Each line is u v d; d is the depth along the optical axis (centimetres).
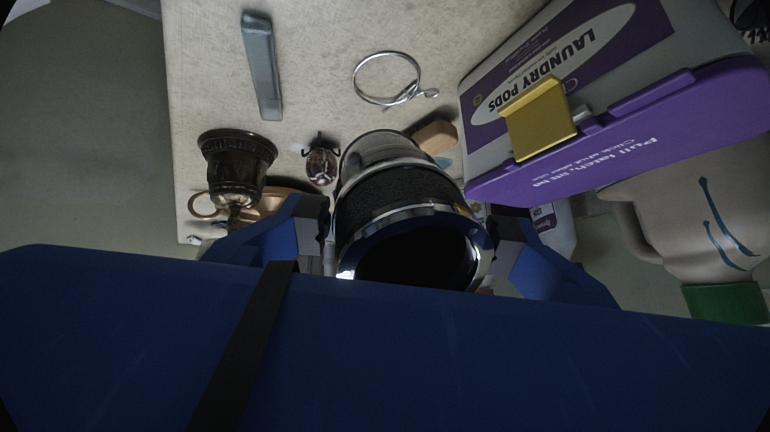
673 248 31.4
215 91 29.0
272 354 5.1
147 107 93.0
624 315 6.5
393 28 23.9
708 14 15.0
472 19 23.6
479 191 26.7
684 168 30.1
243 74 27.2
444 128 33.9
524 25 24.3
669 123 17.6
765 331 6.4
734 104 16.2
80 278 6.0
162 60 99.7
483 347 5.5
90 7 92.4
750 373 5.5
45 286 5.8
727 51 14.1
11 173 72.2
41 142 77.0
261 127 35.3
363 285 6.6
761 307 27.6
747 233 26.6
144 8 100.5
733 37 14.3
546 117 19.7
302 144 39.9
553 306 6.5
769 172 26.2
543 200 31.2
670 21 15.9
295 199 10.5
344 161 14.4
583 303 7.5
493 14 23.4
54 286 5.8
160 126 93.5
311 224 9.9
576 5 20.5
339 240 9.7
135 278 6.1
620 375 5.3
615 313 6.5
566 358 5.5
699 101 15.7
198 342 5.2
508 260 10.1
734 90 14.9
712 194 28.2
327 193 58.1
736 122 18.2
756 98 15.8
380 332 5.6
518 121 21.6
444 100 33.3
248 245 8.5
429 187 9.4
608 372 5.3
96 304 5.6
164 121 94.5
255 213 60.4
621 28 17.8
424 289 6.6
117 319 5.4
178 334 5.2
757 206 25.9
